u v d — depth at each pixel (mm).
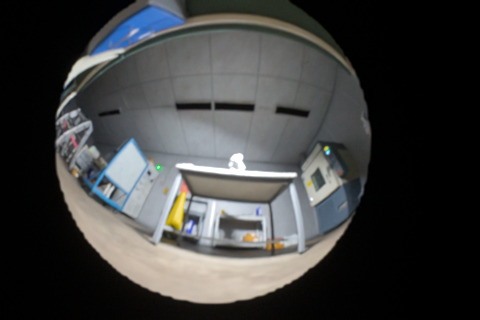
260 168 3828
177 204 2089
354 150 1124
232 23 304
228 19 273
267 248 1639
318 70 1647
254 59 1984
